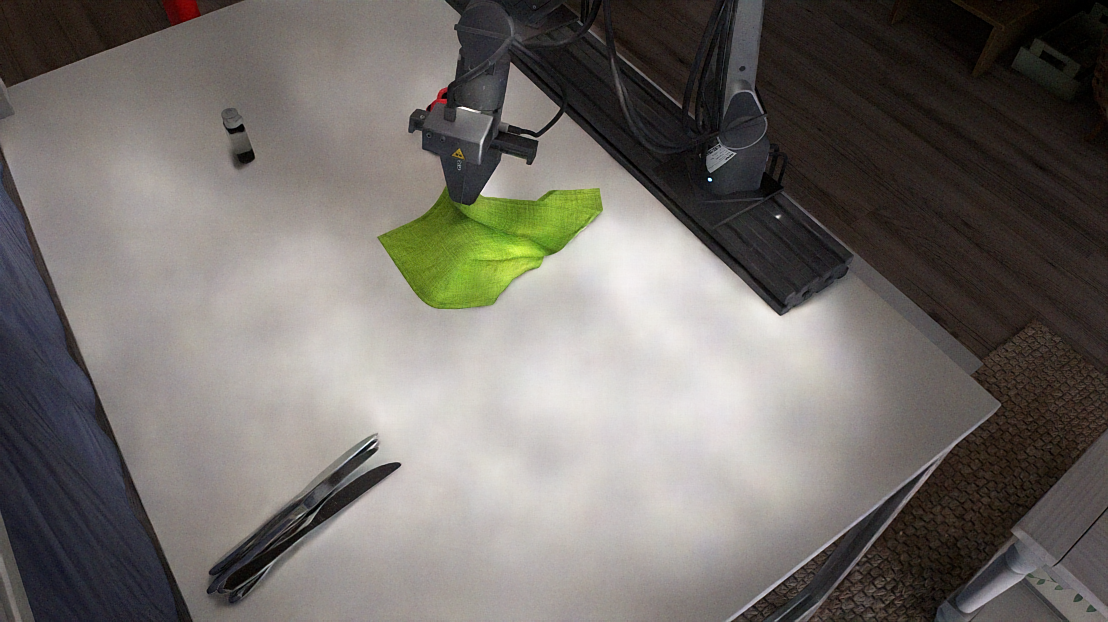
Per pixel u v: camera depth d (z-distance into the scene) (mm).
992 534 1787
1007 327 2139
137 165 1200
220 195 1164
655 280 1078
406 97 1293
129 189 1170
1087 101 2702
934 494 1844
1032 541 1277
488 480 909
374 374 989
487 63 814
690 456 928
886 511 1194
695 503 894
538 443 936
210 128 1248
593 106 1232
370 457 903
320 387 977
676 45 2842
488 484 906
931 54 2837
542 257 1097
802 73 2759
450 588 837
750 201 1100
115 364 993
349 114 1268
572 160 1210
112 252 1100
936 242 2313
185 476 907
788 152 2526
